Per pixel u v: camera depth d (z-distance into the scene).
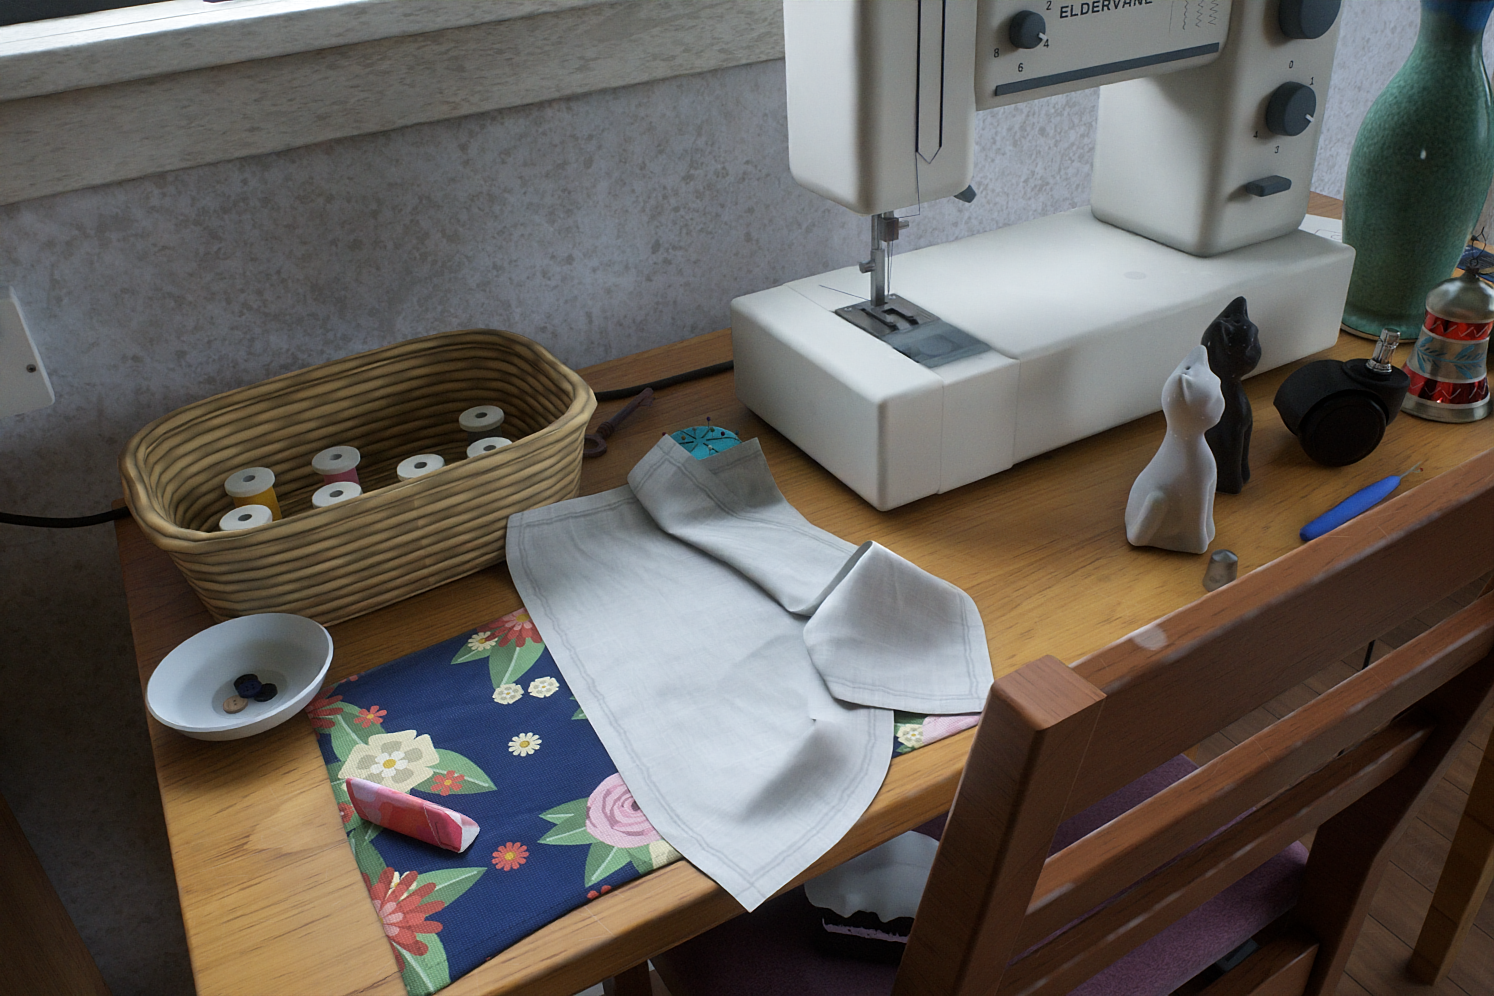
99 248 0.732
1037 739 0.353
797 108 0.677
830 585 0.609
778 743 0.545
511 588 0.664
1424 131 0.784
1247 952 1.230
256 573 0.600
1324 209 1.114
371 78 0.755
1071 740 0.365
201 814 0.528
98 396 0.771
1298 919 0.839
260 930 0.472
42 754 0.859
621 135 0.870
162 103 0.703
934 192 0.670
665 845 0.498
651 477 0.704
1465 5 0.753
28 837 0.882
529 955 0.456
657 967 0.893
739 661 0.597
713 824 0.505
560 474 0.681
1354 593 0.445
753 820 0.505
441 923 0.470
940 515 0.703
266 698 0.583
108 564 0.822
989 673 0.578
